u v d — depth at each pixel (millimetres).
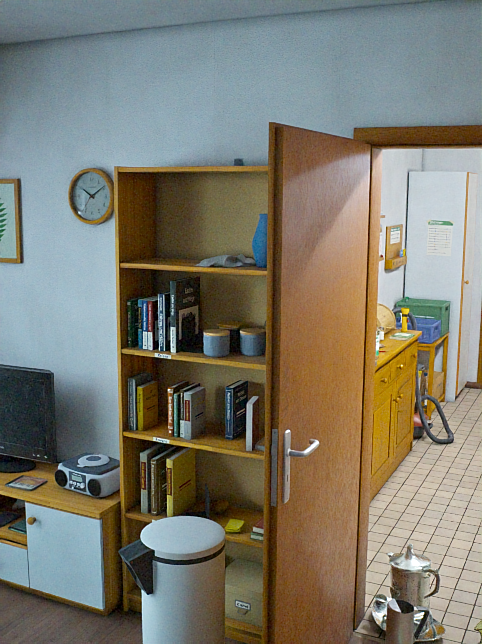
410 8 2684
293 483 2310
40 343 3650
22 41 3418
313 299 2344
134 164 3277
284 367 2169
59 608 3287
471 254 6699
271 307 2116
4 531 3428
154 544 2617
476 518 4232
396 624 2832
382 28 2737
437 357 6604
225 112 3056
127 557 2582
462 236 6365
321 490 2563
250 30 2959
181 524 2765
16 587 3445
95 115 3329
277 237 2087
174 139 3175
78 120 3372
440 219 6424
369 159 2775
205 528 2736
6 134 3561
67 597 3248
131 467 3220
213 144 3100
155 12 2861
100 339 3489
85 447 3621
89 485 3245
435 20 2653
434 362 6622
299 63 2893
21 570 3346
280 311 2114
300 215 2192
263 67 2958
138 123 3239
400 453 5025
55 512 3205
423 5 2663
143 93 3208
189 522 2784
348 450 2815
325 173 2357
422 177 6439
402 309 5161
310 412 2400
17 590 3430
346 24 2792
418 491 4621
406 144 2771
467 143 2672
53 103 3418
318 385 2449
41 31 3202
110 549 3188
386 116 2778
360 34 2775
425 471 4955
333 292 2514
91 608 3262
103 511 3122
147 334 3067
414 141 2733
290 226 2129
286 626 2357
